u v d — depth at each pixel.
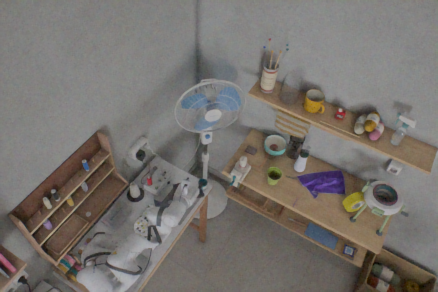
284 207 2.687
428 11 1.555
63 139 1.658
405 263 2.669
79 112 1.673
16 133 1.413
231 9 2.060
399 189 2.297
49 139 1.581
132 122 2.100
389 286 2.621
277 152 2.423
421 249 2.558
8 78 1.279
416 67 1.738
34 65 1.350
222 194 3.169
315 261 2.873
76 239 1.869
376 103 1.977
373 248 2.122
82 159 1.831
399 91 1.863
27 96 1.383
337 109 2.105
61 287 2.203
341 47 1.868
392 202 2.029
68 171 1.776
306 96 2.037
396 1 1.593
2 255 1.389
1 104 1.300
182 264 2.821
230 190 2.728
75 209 1.965
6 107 1.323
